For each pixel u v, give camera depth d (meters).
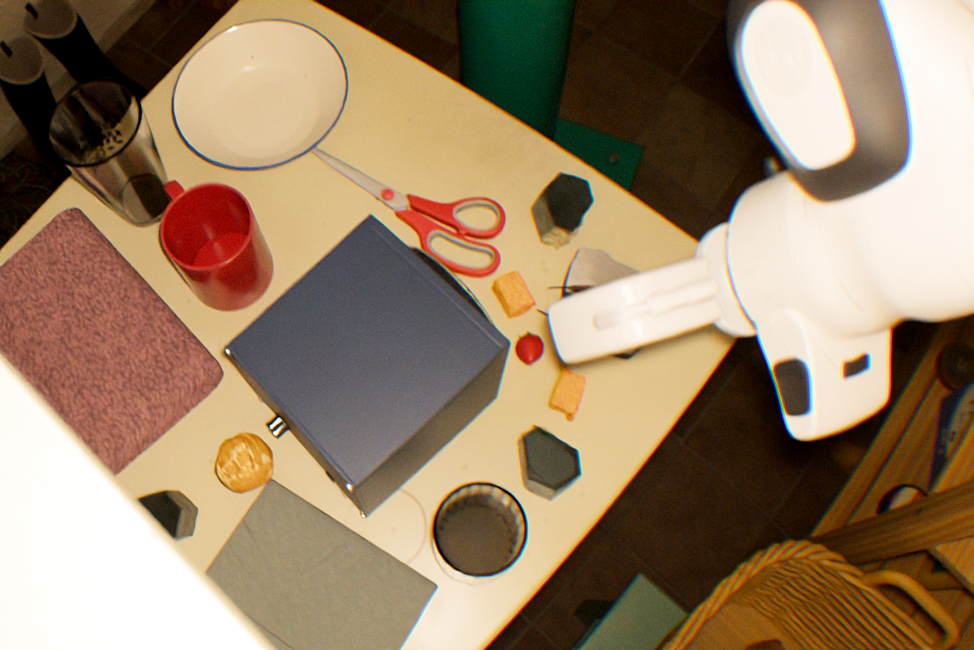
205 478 0.728
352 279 0.586
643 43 1.474
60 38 1.663
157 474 0.748
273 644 0.649
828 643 0.689
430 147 0.739
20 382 0.295
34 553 0.268
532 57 0.997
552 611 1.243
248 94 0.834
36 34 1.668
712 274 0.385
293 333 0.591
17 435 0.285
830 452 1.086
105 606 0.252
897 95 0.226
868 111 0.235
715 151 1.347
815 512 1.087
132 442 0.734
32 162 1.898
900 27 0.221
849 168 0.251
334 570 0.645
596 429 0.599
